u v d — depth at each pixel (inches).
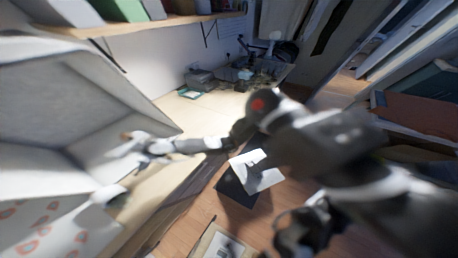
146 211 14.89
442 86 52.49
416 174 43.72
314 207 10.49
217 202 41.57
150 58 25.15
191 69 34.16
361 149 4.95
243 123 11.30
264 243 34.81
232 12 23.98
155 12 14.64
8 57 6.97
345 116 6.33
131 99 17.44
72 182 14.41
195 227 37.02
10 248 12.53
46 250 12.47
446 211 4.09
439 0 67.44
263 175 29.86
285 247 7.86
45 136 18.21
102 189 14.26
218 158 33.87
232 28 38.36
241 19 39.34
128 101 20.07
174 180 17.42
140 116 26.19
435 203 4.32
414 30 71.47
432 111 32.43
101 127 23.56
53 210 14.76
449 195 4.31
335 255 33.38
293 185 45.64
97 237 13.18
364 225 5.56
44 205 15.10
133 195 16.06
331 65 74.51
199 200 41.90
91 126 22.16
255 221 38.19
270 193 43.68
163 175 17.88
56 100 17.09
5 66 6.32
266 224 37.72
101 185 16.68
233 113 27.53
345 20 56.60
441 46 51.29
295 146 6.61
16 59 6.46
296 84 96.53
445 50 51.73
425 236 3.83
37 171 13.39
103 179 17.22
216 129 24.17
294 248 7.52
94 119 21.93
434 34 68.37
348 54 54.76
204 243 31.81
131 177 17.63
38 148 17.96
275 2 38.68
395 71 64.13
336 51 67.93
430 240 3.76
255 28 50.04
